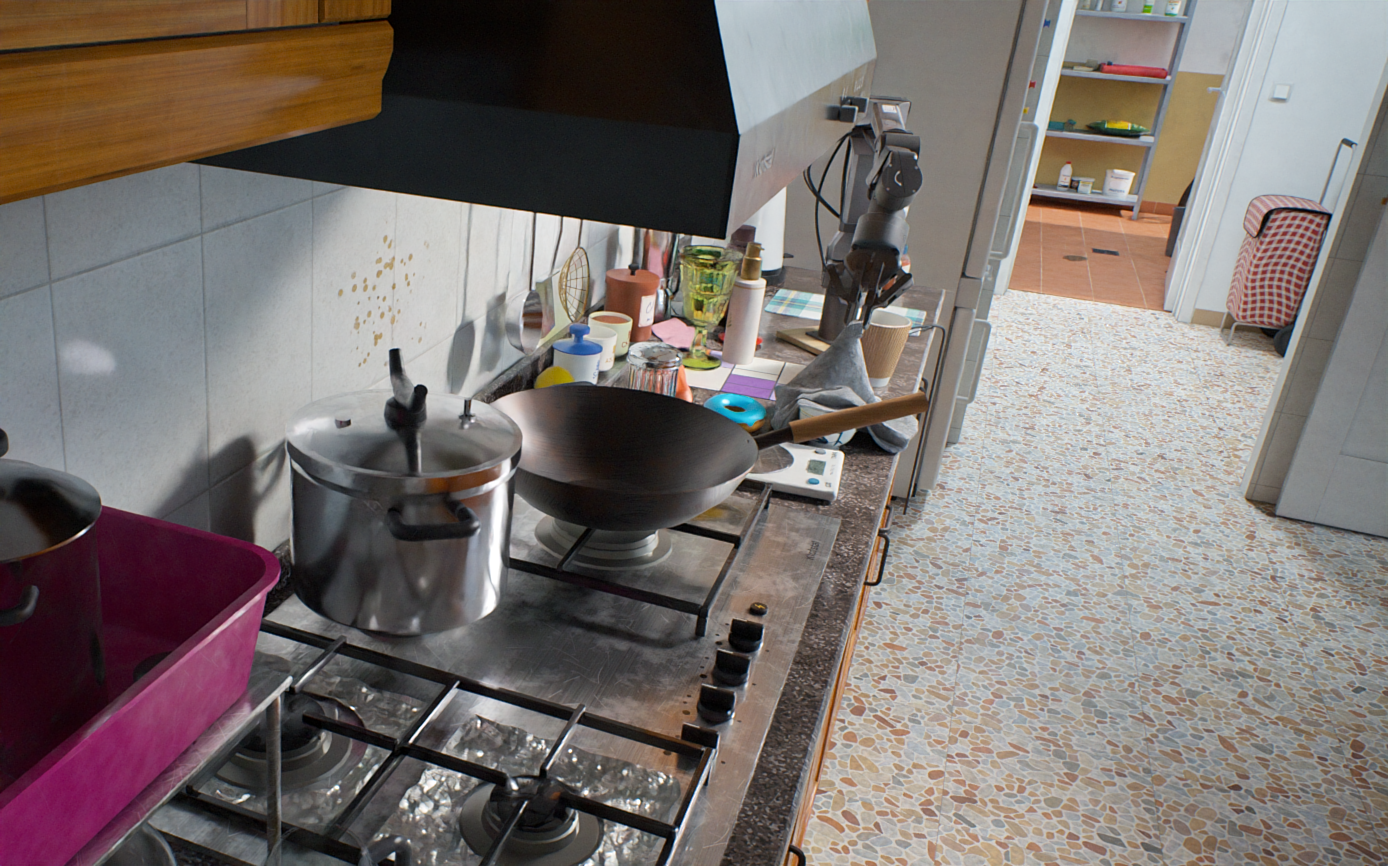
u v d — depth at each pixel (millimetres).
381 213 1429
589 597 1354
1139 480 4170
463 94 775
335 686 1163
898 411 1439
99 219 974
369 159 816
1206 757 2718
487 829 982
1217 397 5035
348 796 1015
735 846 1005
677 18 715
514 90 762
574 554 1364
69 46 445
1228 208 5856
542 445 1545
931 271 3580
